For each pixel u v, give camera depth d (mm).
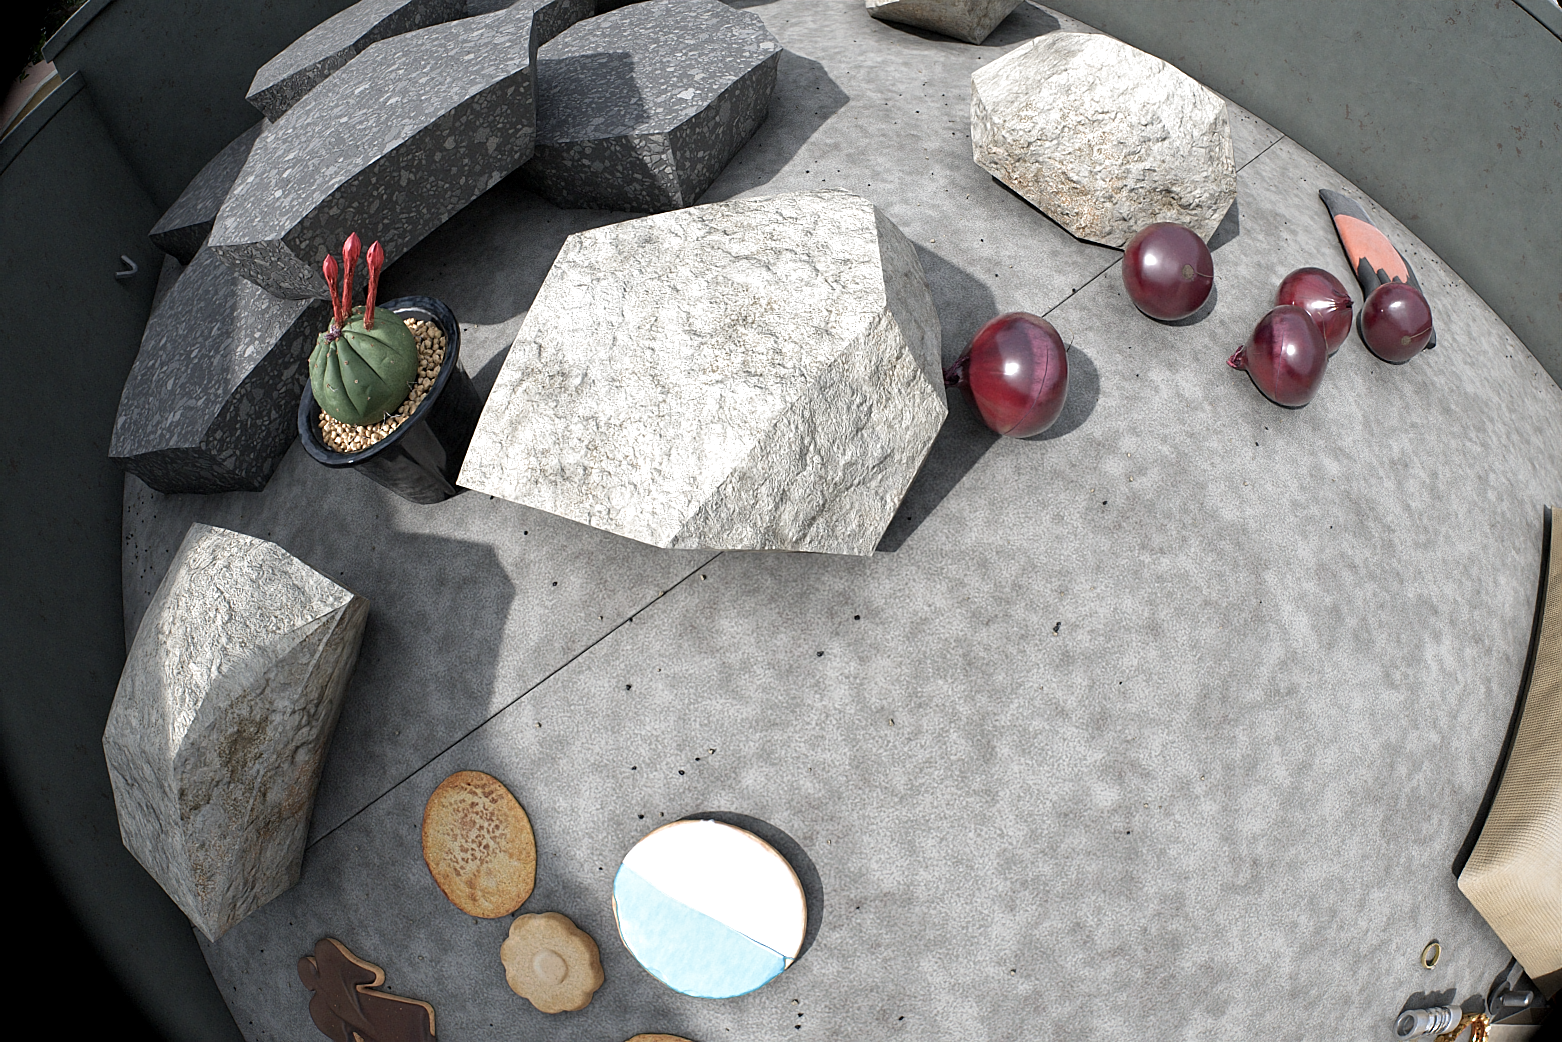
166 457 310
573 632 338
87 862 113
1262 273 506
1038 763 301
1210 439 407
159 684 167
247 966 179
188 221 487
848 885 269
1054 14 834
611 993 229
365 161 312
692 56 535
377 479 334
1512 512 365
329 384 275
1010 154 482
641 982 234
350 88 400
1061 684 323
